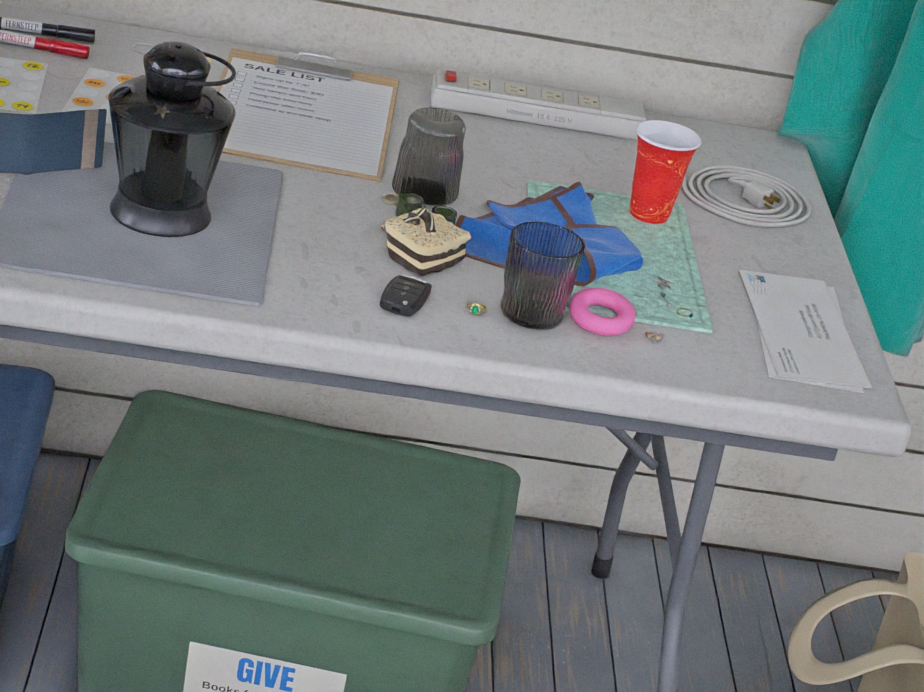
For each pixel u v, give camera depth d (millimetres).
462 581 2510
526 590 3023
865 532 3197
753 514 3179
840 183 2764
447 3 2745
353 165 2451
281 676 2522
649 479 3144
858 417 2148
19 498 2493
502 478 2725
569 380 2117
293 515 2567
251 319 2096
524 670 2860
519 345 2149
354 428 3094
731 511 3176
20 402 2679
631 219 2456
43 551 2901
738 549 3213
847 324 2326
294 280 2184
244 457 2659
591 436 3103
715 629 3025
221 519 2532
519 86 2679
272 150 2446
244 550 2486
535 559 3095
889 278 2705
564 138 2643
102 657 2542
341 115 2571
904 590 2569
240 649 2506
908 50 2607
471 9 2749
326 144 2488
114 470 2579
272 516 2557
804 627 2561
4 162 2258
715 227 2489
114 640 2524
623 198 2504
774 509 3174
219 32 2765
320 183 2400
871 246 2692
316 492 2619
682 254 2399
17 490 2506
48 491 3027
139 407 2712
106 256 2147
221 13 2751
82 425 3088
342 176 2427
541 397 2126
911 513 3178
